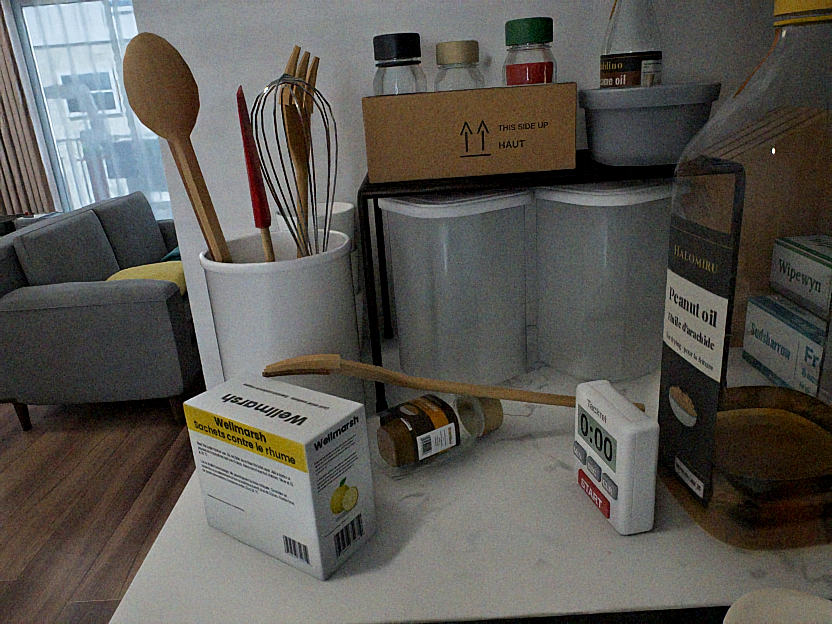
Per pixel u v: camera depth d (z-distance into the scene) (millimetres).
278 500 371
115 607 1616
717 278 338
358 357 553
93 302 2319
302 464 346
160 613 356
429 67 648
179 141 452
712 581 350
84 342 2369
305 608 353
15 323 2344
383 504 437
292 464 352
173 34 638
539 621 329
